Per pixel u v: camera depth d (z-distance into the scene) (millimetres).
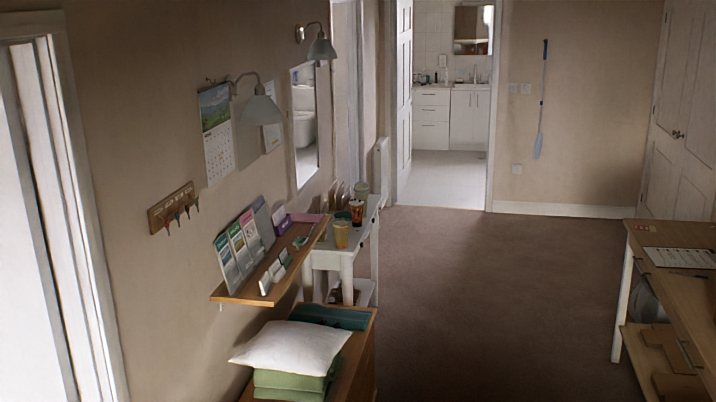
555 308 4020
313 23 3041
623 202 5464
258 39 2545
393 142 5844
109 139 1551
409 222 5539
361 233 3290
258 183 2625
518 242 5058
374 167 5308
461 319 3917
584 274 4477
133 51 1638
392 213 5766
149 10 1706
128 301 1670
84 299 1518
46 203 1446
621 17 4977
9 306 1539
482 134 7702
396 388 3259
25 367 1598
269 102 2234
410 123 6600
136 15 1644
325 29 3608
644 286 3614
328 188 3861
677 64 4514
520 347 3599
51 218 1458
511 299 4149
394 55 5572
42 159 1408
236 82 2250
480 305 4082
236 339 2457
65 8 1362
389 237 5219
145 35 1693
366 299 3796
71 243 1463
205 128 2039
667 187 4628
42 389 1591
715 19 3811
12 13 1189
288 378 2269
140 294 1730
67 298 1529
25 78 1347
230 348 2400
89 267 1489
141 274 1730
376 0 5239
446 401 3147
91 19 1455
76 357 1588
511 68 5293
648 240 2922
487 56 7792
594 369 3375
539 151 5419
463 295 4218
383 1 5337
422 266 4668
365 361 2860
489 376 3340
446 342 3669
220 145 2164
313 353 2235
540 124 5347
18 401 1646
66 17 1367
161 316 1853
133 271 1689
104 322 1545
